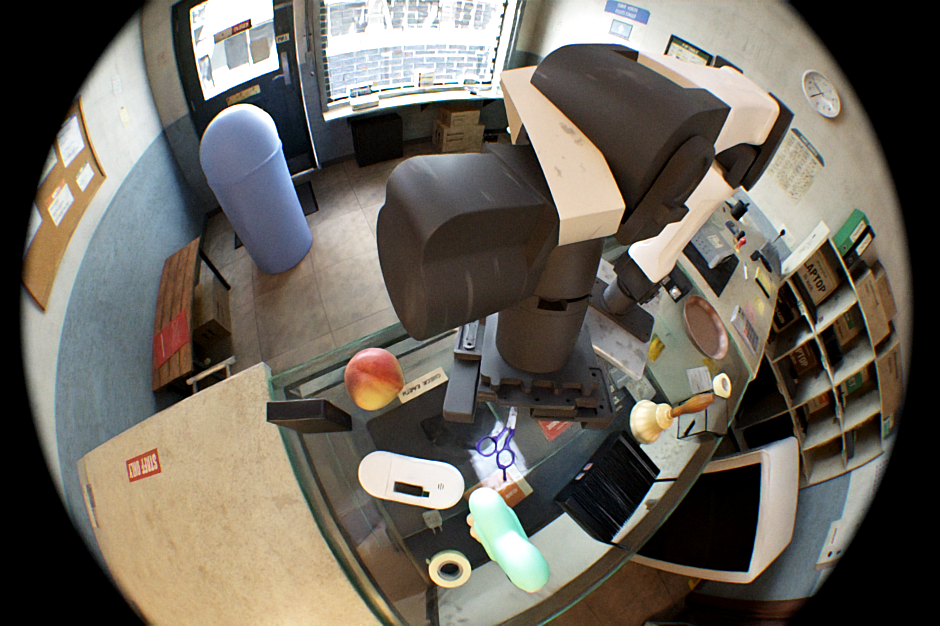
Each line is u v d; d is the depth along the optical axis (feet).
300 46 3.659
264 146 3.085
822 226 1.700
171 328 2.656
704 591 2.052
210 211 5.582
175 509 0.666
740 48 1.538
